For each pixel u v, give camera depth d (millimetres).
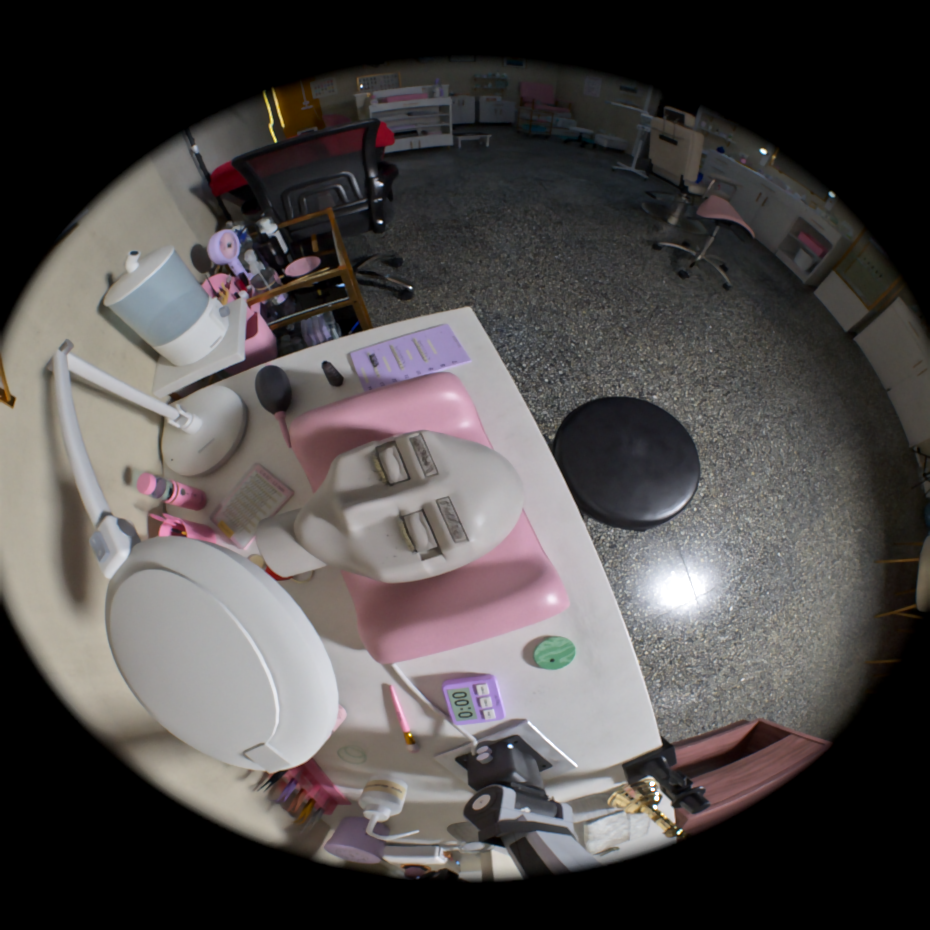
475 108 2715
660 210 1882
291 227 864
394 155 2372
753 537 1140
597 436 720
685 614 1059
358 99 1431
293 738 103
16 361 130
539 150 2453
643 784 271
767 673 931
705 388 1353
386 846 221
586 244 1674
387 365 491
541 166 2196
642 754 308
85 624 181
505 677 364
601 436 720
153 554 129
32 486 168
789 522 1153
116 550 124
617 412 740
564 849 93
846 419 1331
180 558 129
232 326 486
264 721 101
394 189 1964
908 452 1269
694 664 988
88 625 185
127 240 306
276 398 438
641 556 1135
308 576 403
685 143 948
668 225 1852
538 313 1466
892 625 853
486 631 297
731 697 913
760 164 1204
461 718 328
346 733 331
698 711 909
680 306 1519
